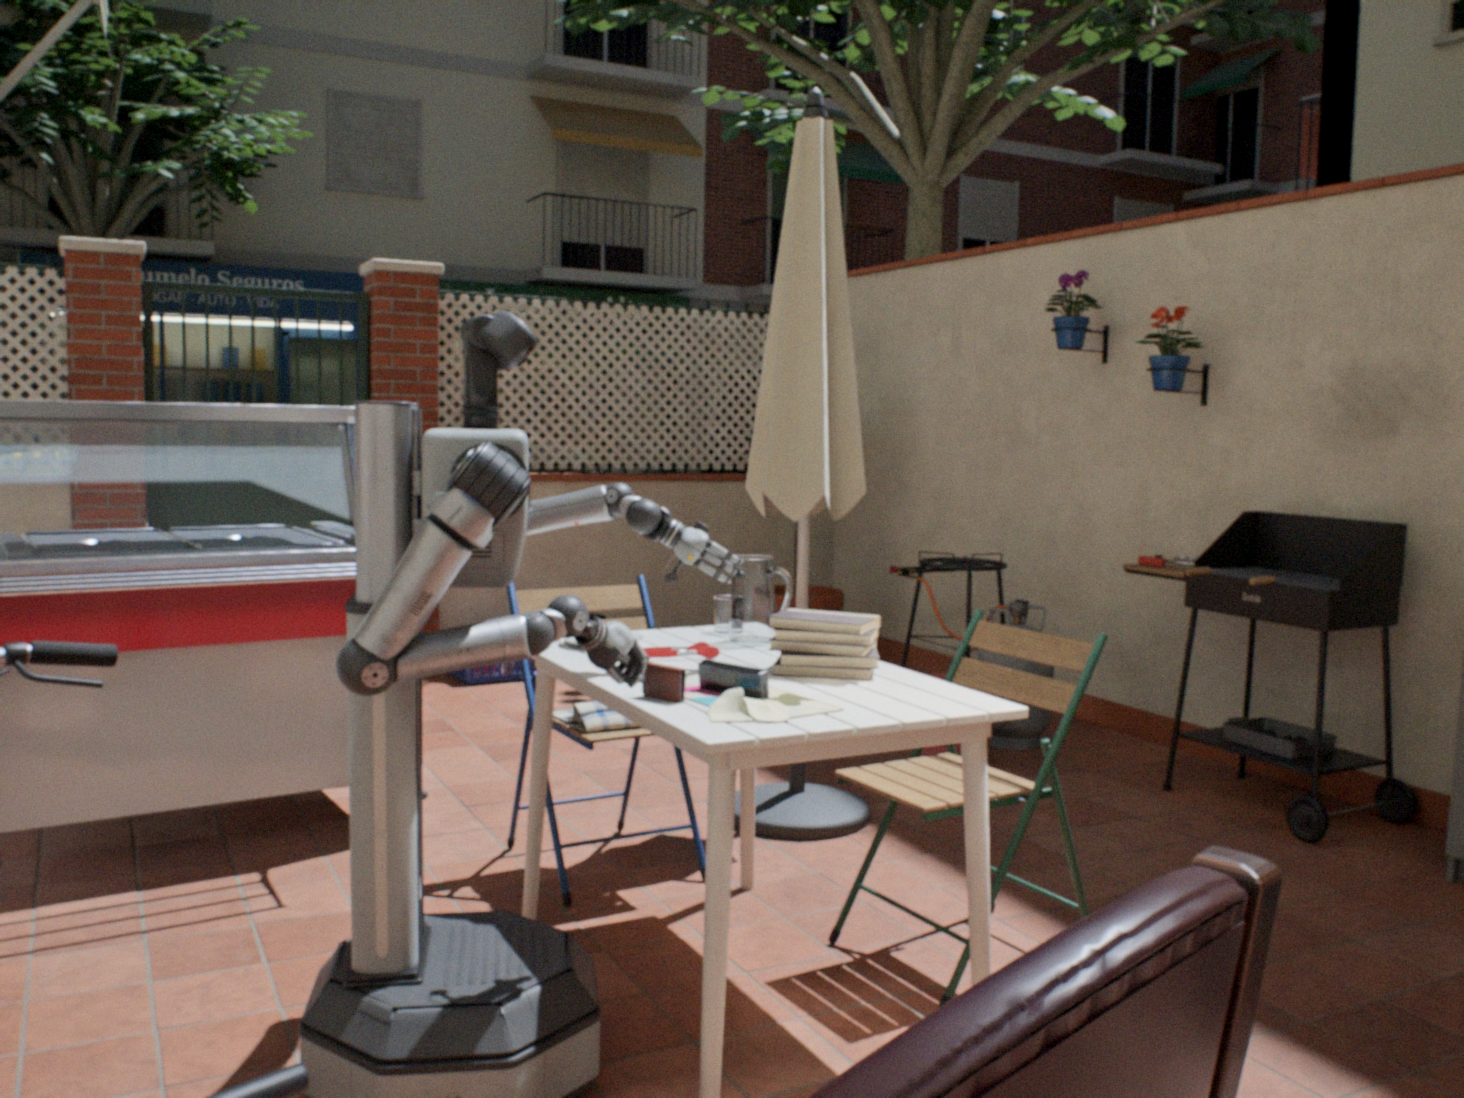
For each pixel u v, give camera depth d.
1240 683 4.730
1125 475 5.229
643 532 2.712
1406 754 4.126
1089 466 5.416
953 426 6.257
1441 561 4.000
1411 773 4.112
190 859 3.526
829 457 3.820
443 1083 2.094
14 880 3.325
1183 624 4.972
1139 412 5.148
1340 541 4.191
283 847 3.650
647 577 6.763
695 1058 2.487
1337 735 4.360
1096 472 5.379
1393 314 4.122
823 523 7.239
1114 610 5.308
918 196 9.050
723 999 2.219
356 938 2.205
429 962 2.305
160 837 3.705
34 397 5.407
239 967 2.845
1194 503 4.905
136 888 3.297
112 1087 2.312
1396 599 3.989
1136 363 5.154
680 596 6.865
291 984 2.765
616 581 6.682
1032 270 5.701
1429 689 4.048
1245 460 4.680
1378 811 4.128
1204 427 4.849
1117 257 5.229
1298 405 4.465
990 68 9.606
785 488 3.824
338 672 1.987
